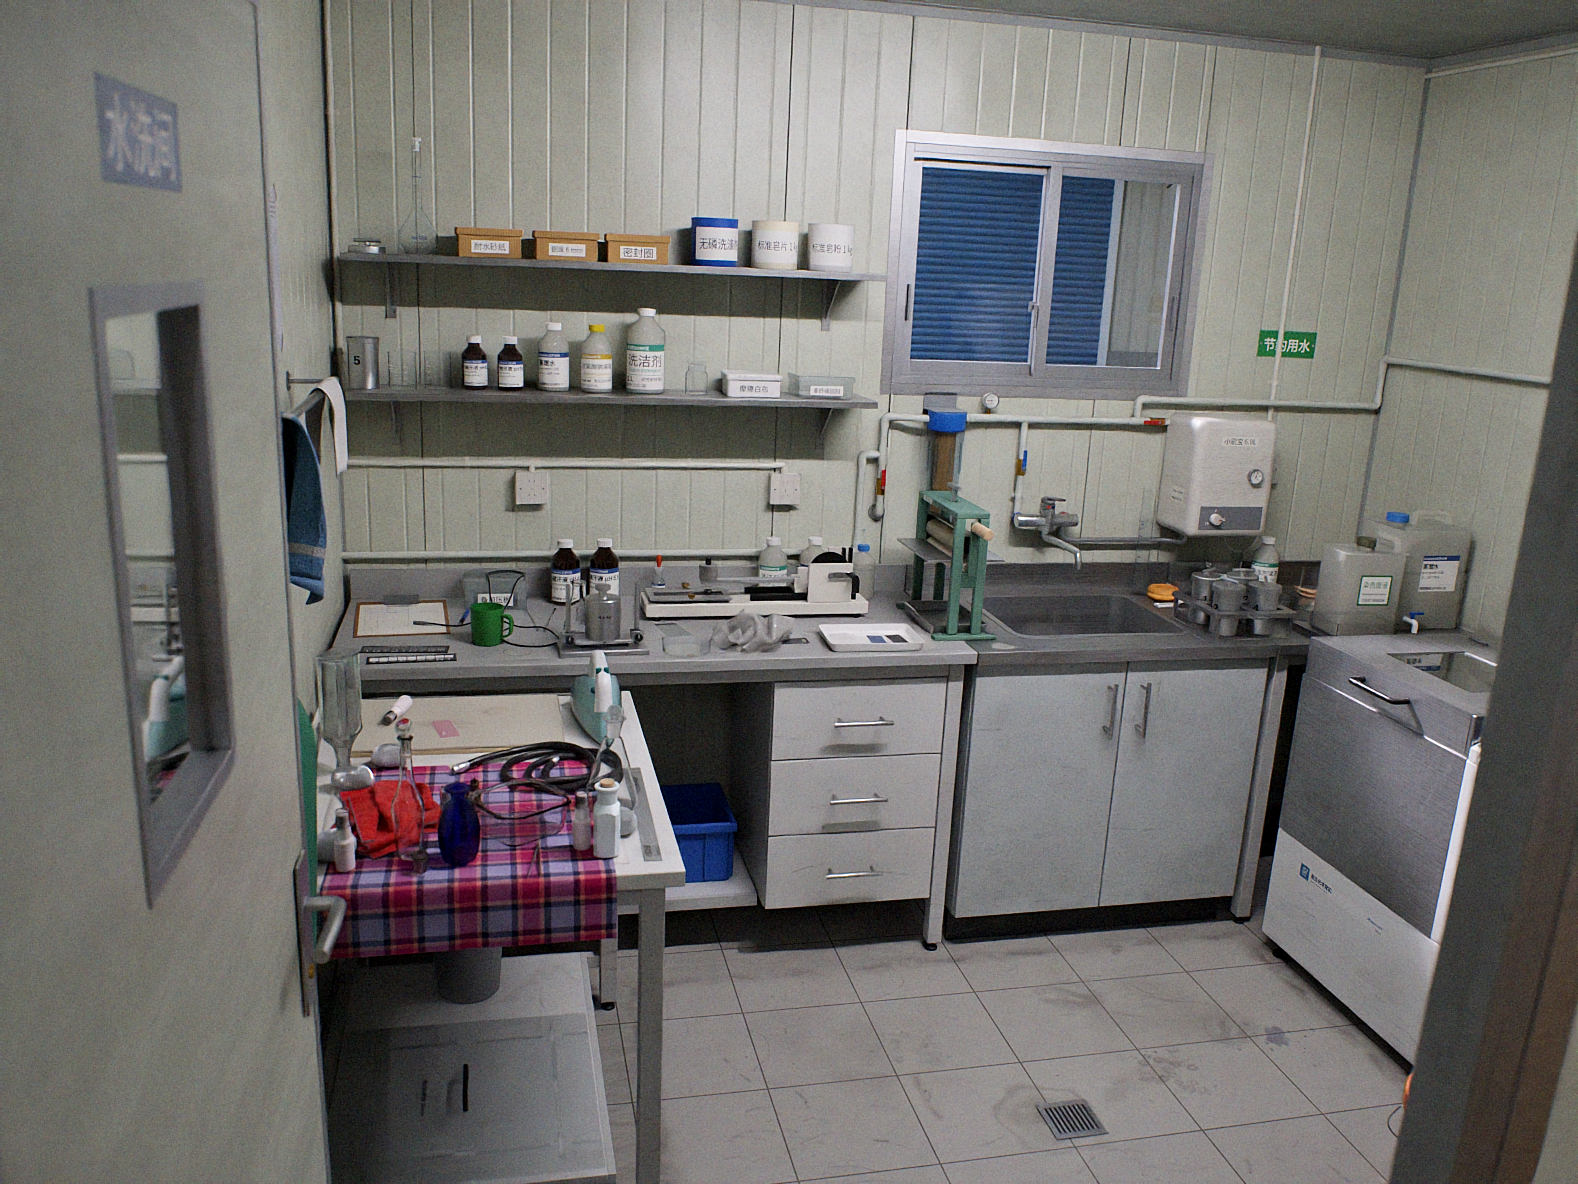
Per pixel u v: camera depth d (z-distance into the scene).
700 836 3.330
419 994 2.798
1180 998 3.223
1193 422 3.649
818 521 3.649
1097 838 3.408
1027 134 3.486
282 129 2.480
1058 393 3.704
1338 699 3.139
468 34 3.114
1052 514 3.701
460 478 3.395
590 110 3.223
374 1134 2.345
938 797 3.283
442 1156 2.297
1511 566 3.437
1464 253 3.581
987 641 3.259
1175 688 3.337
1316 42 3.557
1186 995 3.237
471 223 3.232
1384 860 2.978
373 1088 2.475
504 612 3.322
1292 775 3.329
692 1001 3.120
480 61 3.136
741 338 3.462
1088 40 3.454
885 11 3.313
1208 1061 2.964
